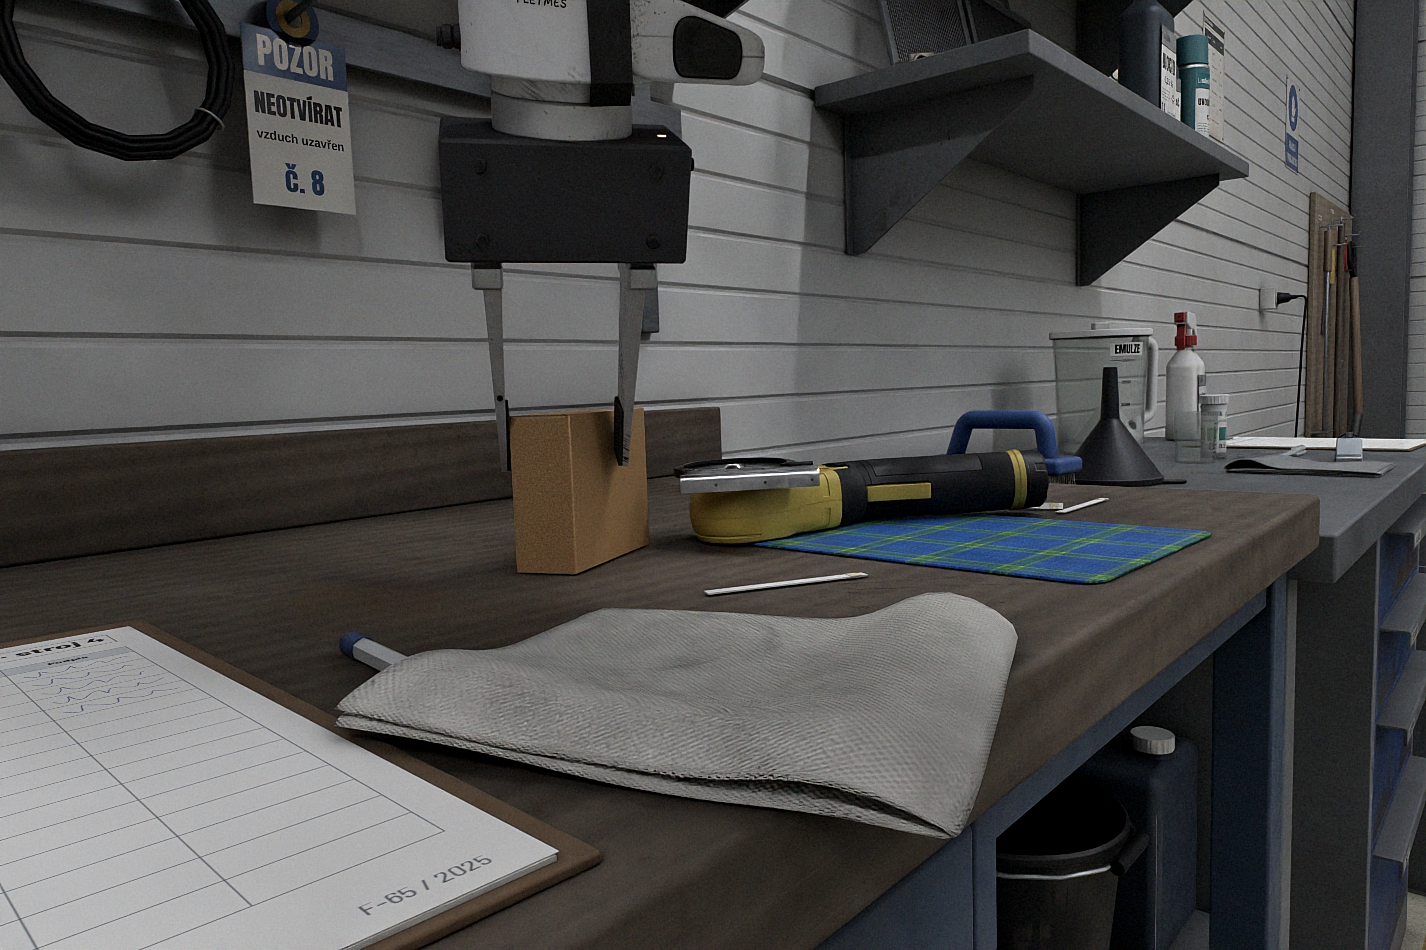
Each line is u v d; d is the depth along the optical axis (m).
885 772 0.215
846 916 0.239
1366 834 1.285
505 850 0.194
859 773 0.213
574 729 0.244
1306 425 3.656
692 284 1.061
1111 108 1.268
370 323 0.775
